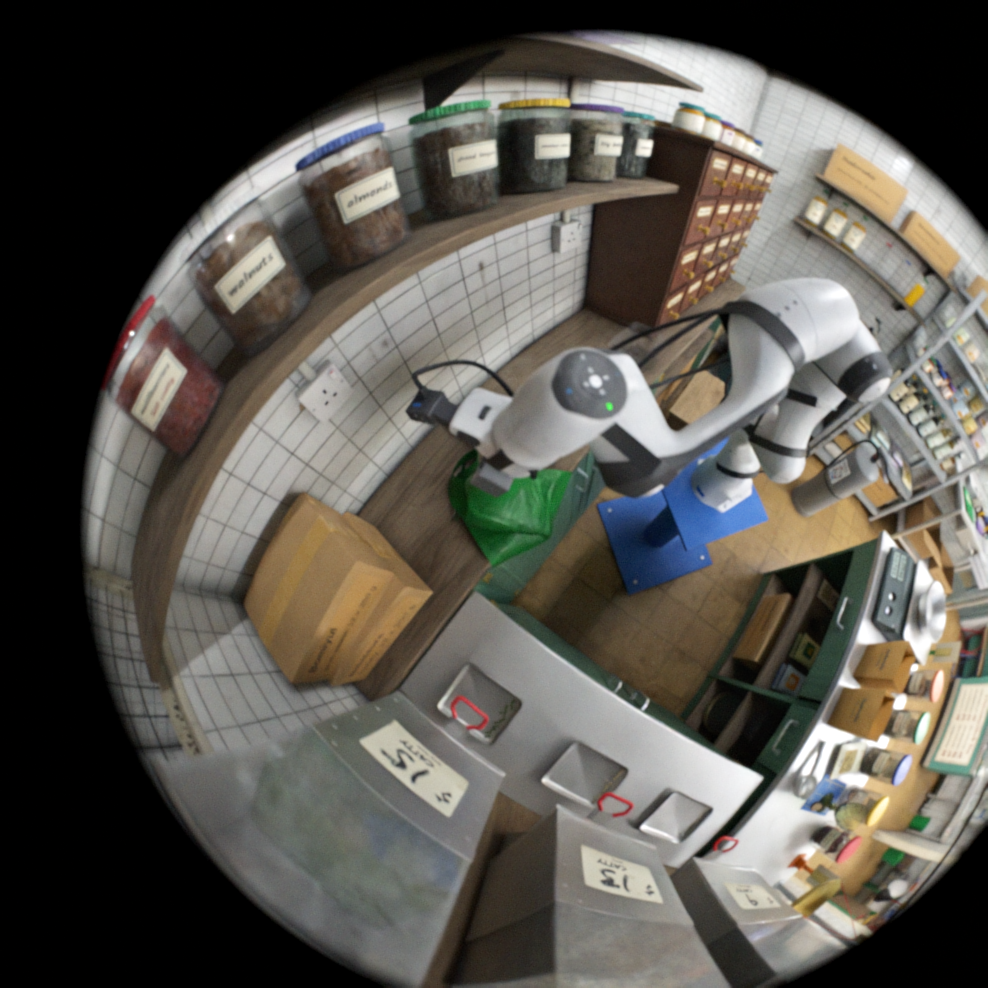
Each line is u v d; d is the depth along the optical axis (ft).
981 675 3.026
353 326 1.199
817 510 5.070
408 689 1.914
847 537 5.418
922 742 3.801
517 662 2.049
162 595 0.295
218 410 0.469
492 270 1.722
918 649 1.758
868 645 2.046
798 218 2.322
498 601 3.845
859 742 1.710
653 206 1.520
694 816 1.717
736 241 2.557
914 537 4.559
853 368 0.902
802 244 2.943
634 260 2.136
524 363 2.692
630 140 0.813
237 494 1.039
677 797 1.780
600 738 1.923
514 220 0.815
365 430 1.825
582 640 4.592
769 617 4.055
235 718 0.606
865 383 0.889
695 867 0.898
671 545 5.051
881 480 4.764
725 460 2.455
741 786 1.805
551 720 1.944
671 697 4.402
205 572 0.913
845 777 1.651
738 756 2.942
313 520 1.306
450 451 2.389
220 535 0.990
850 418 4.365
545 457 1.034
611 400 0.810
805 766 1.731
